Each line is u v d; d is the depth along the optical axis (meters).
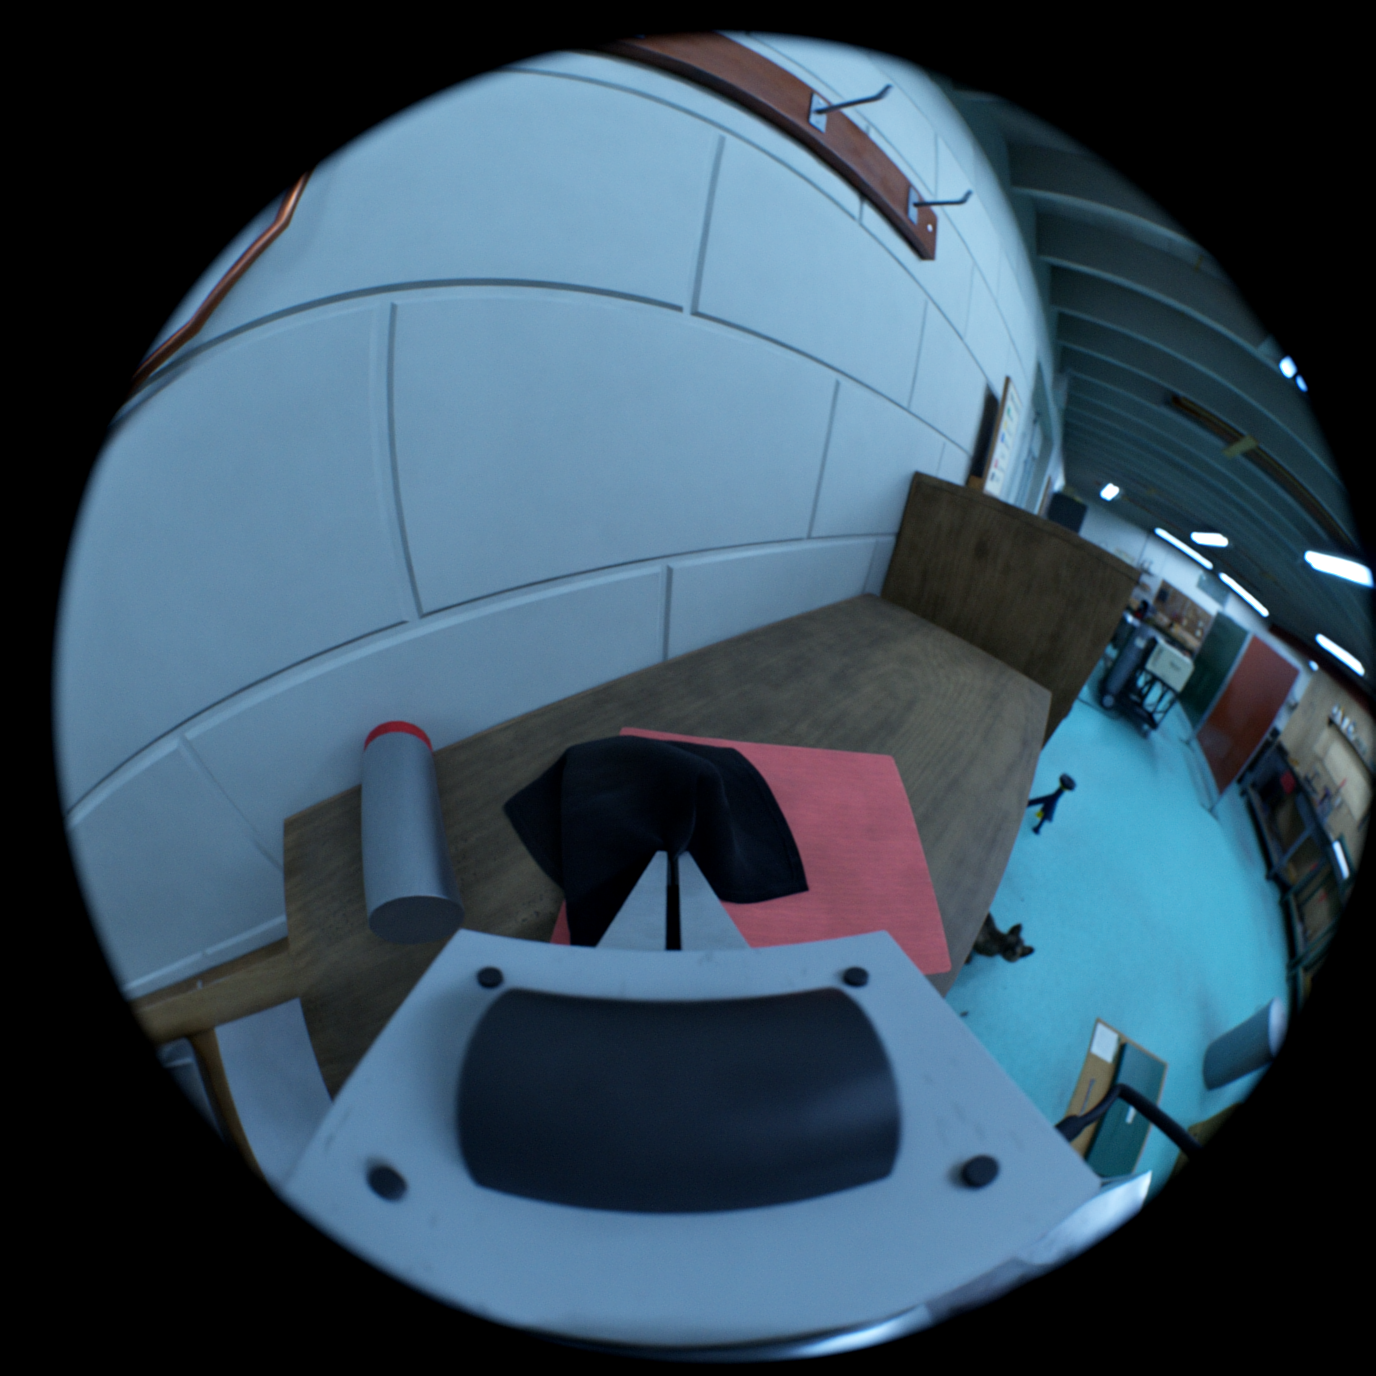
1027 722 0.368
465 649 0.235
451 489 0.175
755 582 0.414
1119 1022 0.674
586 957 0.078
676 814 0.194
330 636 0.160
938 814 0.256
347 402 0.104
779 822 0.237
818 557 0.471
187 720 0.090
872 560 0.585
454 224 0.070
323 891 0.141
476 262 0.097
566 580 0.269
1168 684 2.164
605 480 0.241
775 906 0.194
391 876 0.125
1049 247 0.356
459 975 0.062
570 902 0.171
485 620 0.236
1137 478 2.048
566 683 0.314
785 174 0.127
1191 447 0.823
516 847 0.202
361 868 0.162
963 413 0.554
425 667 0.219
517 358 0.154
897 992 0.065
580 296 0.150
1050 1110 0.500
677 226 0.140
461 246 0.084
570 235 0.114
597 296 0.156
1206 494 1.204
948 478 0.645
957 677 0.427
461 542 0.197
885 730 0.329
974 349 0.462
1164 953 0.842
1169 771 2.061
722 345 0.227
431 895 0.131
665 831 0.194
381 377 0.111
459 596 0.214
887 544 0.591
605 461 0.233
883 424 0.412
